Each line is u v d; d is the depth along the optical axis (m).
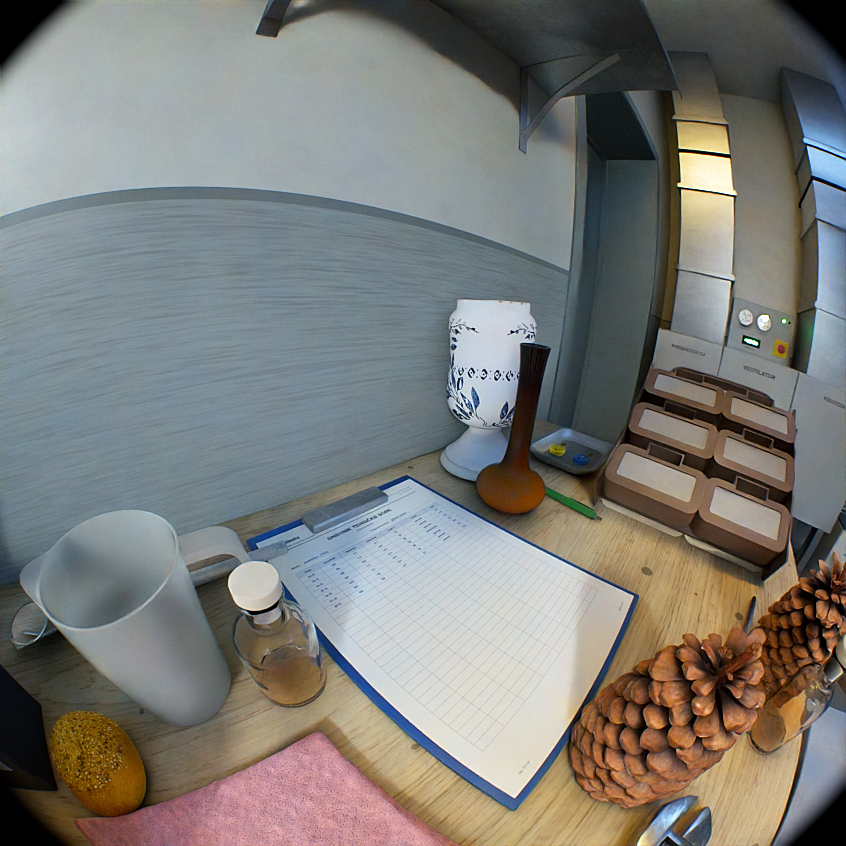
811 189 0.574
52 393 0.163
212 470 0.297
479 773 0.120
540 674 0.186
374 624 0.224
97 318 0.180
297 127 0.234
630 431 0.395
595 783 0.096
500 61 0.347
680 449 0.345
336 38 0.199
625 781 0.082
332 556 0.289
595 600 0.249
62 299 0.150
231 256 0.249
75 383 0.178
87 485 0.202
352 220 0.318
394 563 0.289
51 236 0.121
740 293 1.330
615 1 0.138
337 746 0.134
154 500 0.257
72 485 0.190
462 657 0.202
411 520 0.352
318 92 0.227
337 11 0.176
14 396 0.132
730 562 0.276
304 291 0.312
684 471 0.325
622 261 1.424
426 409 0.492
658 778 0.072
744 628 0.178
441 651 0.206
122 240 0.173
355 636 0.212
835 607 0.088
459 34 0.280
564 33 0.249
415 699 0.169
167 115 0.147
